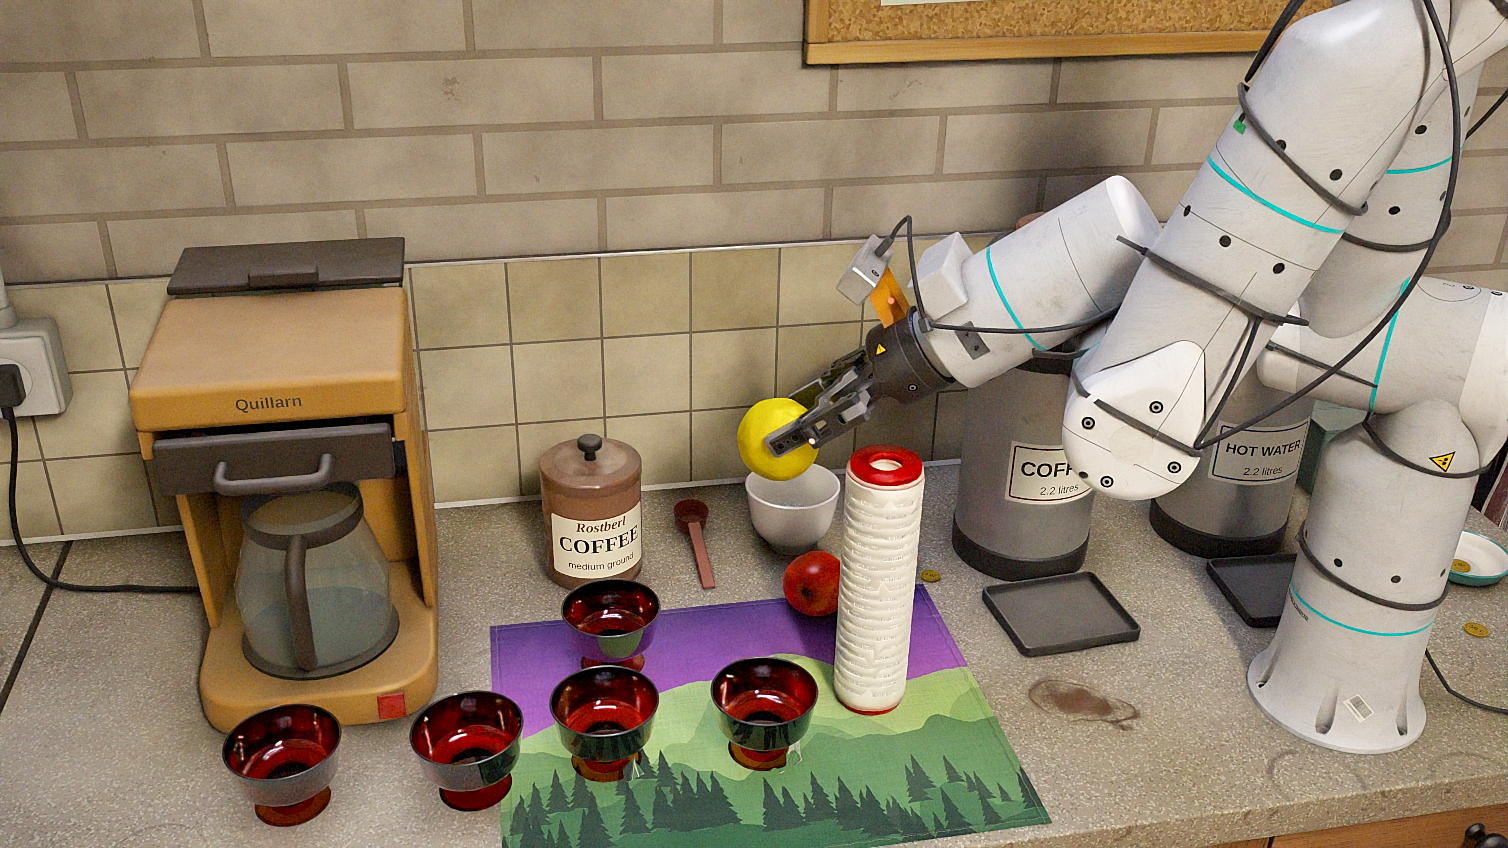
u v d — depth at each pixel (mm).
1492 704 1315
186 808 1163
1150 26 1483
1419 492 1141
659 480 1634
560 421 1572
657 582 1468
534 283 1488
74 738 1236
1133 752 1246
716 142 1464
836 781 1203
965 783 1205
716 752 1234
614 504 1404
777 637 1385
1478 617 1439
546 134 1424
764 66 1436
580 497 1390
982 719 1280
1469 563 1516
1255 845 1272
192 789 1183
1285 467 1476
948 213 1556
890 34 1431
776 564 1502
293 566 1156
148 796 1174
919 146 1511
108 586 1433
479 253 1470
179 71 1326
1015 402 1387
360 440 1114
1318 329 1129
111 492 1505
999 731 1266
